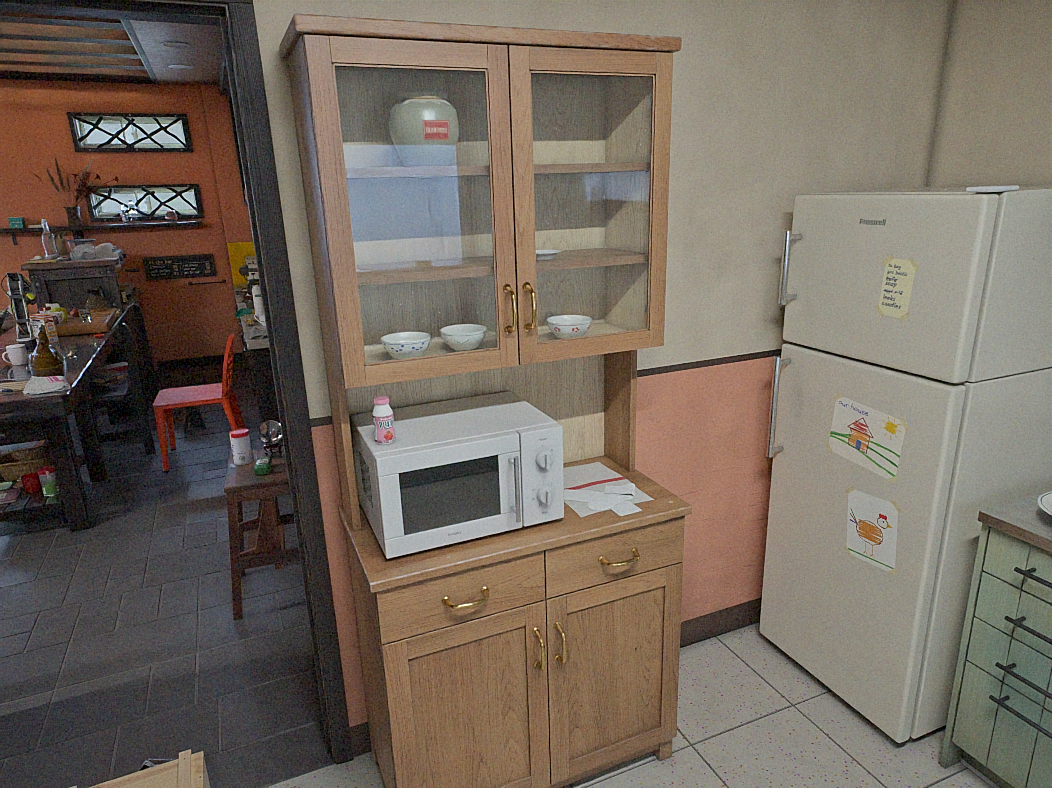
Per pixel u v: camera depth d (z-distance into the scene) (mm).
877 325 1921
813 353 2149
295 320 1720
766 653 2545
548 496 1671
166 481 4227
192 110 6422
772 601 2497
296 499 1902
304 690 2430
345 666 2048
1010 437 1890
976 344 1742
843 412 2073
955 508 1878
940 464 1811
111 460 4590
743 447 2448
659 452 2304
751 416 2425
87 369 3941
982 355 1752
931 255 1747
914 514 1903
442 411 1803
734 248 2206
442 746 1732
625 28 1873
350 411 1816
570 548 1718
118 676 2536
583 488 1943
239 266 6869
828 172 2274
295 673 2516
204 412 5538
